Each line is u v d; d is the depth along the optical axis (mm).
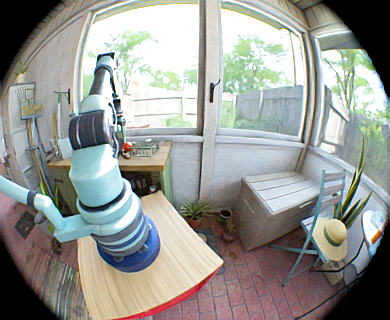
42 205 73
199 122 841
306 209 676
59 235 89
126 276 164
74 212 569
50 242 429
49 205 85
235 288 477
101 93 171
